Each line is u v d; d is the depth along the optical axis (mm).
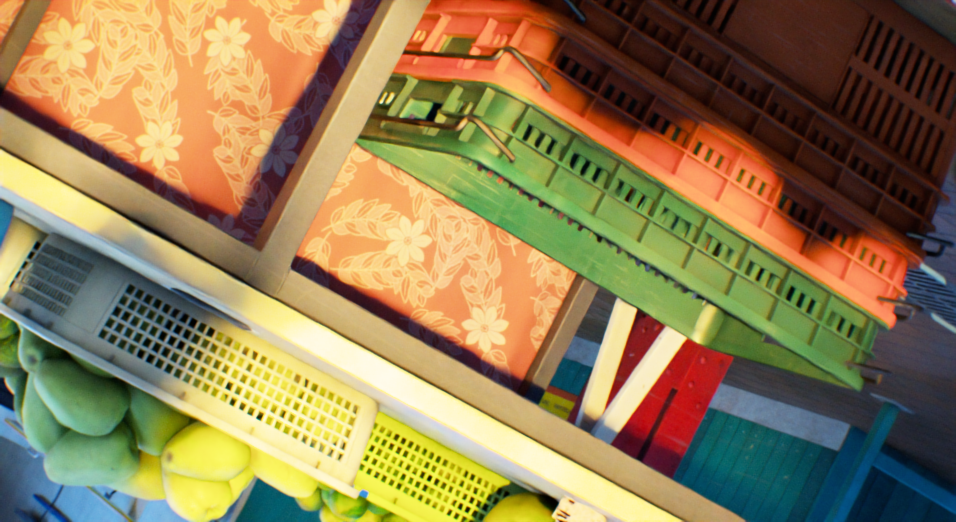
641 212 2533
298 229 2279
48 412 2709
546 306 4143
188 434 2638
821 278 2638
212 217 3852
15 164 2132
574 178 2508
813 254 2643
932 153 2710
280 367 2701
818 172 2633
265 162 3880
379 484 3172
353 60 2307
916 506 8786
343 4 3913
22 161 2137
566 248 2932
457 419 2355
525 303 4110
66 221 2164
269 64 3870
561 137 2499
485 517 3008
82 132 3742
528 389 4076
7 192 2210
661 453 7656
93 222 2170
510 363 4113
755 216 2606
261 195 3884
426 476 3207
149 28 3772
